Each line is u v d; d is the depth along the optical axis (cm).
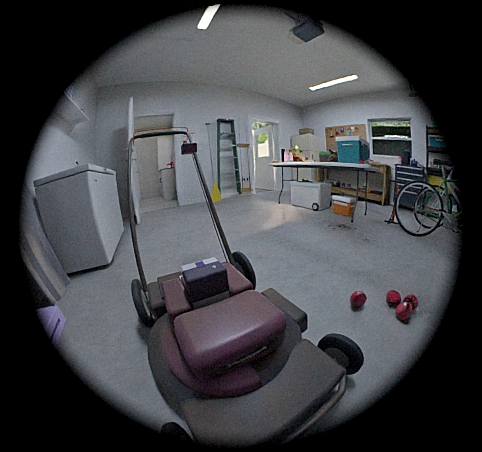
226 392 24.7
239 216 230.9
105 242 104.4
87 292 73.5
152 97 239.0
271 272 102.1
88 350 37.6
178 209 305.4
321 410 19.1
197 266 43.7
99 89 171.1
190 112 291.9
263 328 31.5
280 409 21.0
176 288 45.7
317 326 57.7
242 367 29.2
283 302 58.8
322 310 66.0
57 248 75.6
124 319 60.6
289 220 202.4
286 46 155.1
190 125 301.9
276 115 400.3
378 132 328.5
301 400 22.3
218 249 137.5
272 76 262.1
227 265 58.1
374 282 75.3
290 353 36.6
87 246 91.6
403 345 33.3
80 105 122.1
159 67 184.1
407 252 96.1
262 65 220.0
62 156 103.1
